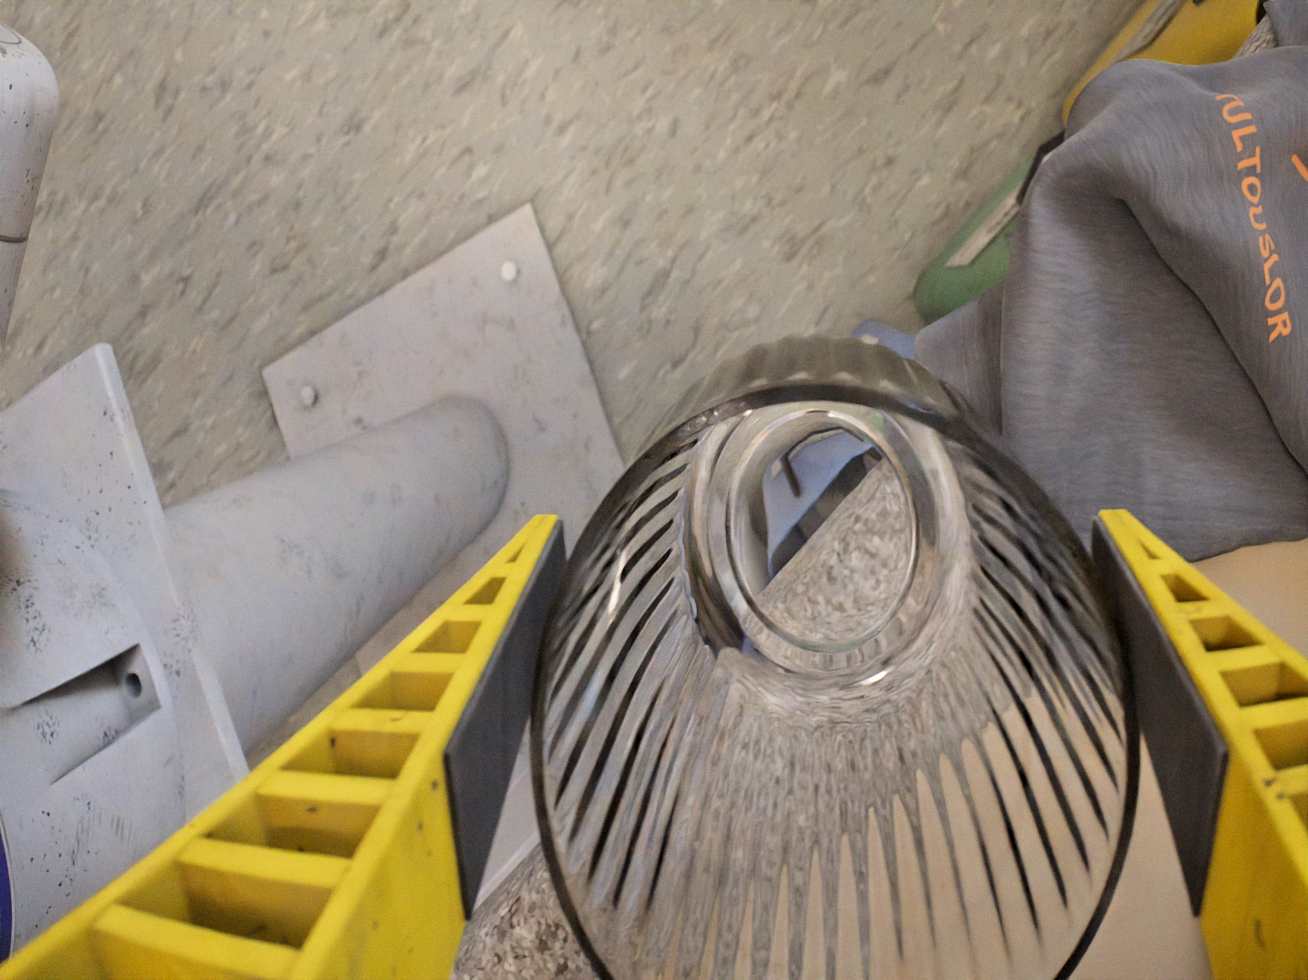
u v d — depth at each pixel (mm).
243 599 563
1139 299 271
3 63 238
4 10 1277
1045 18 1143
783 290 1164
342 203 1220
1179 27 854
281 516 651
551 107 1198
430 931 105
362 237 1217
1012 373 269
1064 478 268
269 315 1226
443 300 1191
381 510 784
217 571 554
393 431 931
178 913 94
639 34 1189
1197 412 276
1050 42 1142
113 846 376
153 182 1246
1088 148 261
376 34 1222
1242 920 88
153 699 415
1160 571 131
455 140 1208
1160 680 118
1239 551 275
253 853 95
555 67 1199
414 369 1192
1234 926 90
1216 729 100
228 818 101
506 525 1176
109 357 440
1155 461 273
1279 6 280
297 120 1229
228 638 536
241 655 544
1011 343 271
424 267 1208
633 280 1182
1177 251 261
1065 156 264
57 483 434
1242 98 256
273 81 1233
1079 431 271
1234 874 92
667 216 1180
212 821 100
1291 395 254
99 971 85
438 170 1210
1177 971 272
